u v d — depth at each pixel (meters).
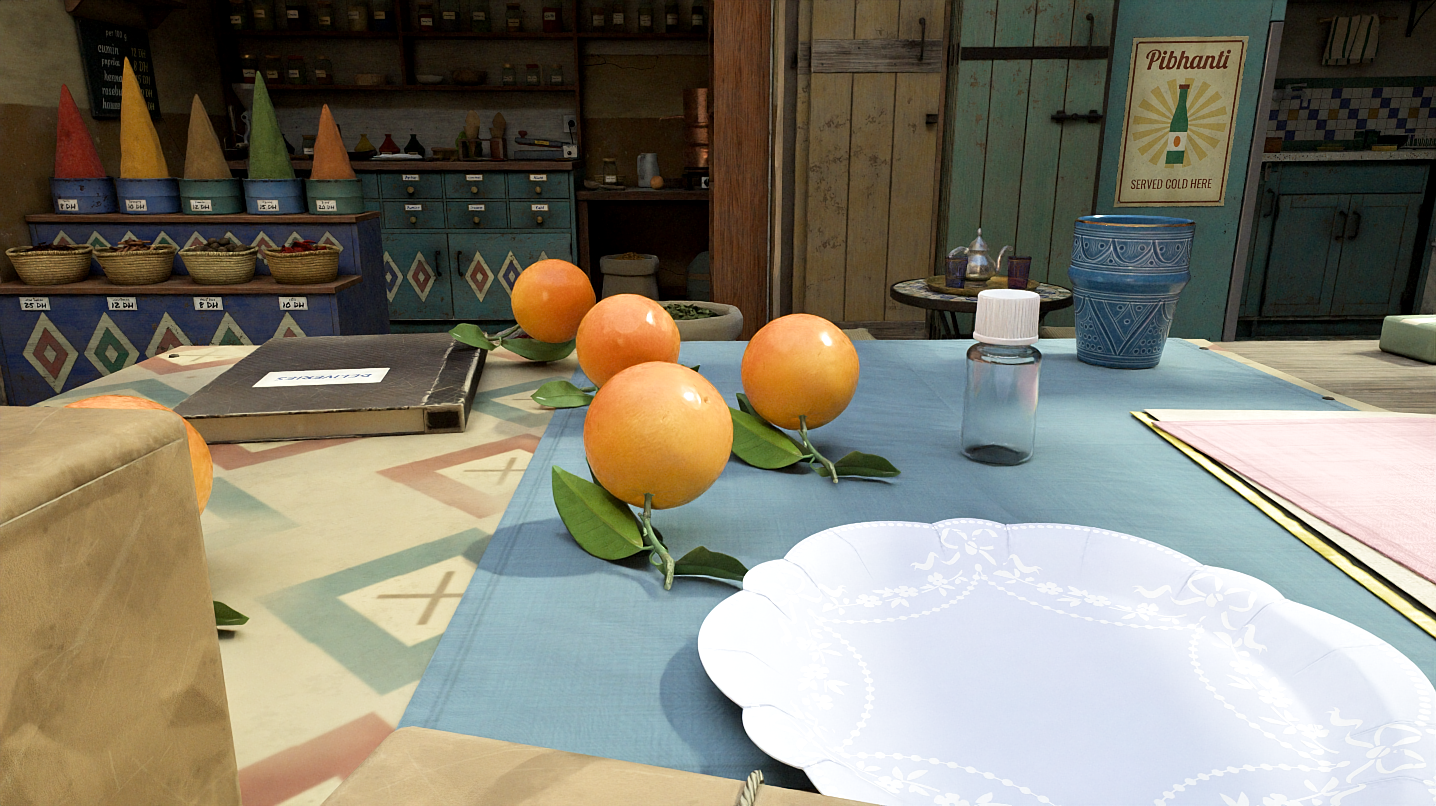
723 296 3.426
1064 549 0.370
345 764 0.262
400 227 4.614
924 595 0.354
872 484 0.469
